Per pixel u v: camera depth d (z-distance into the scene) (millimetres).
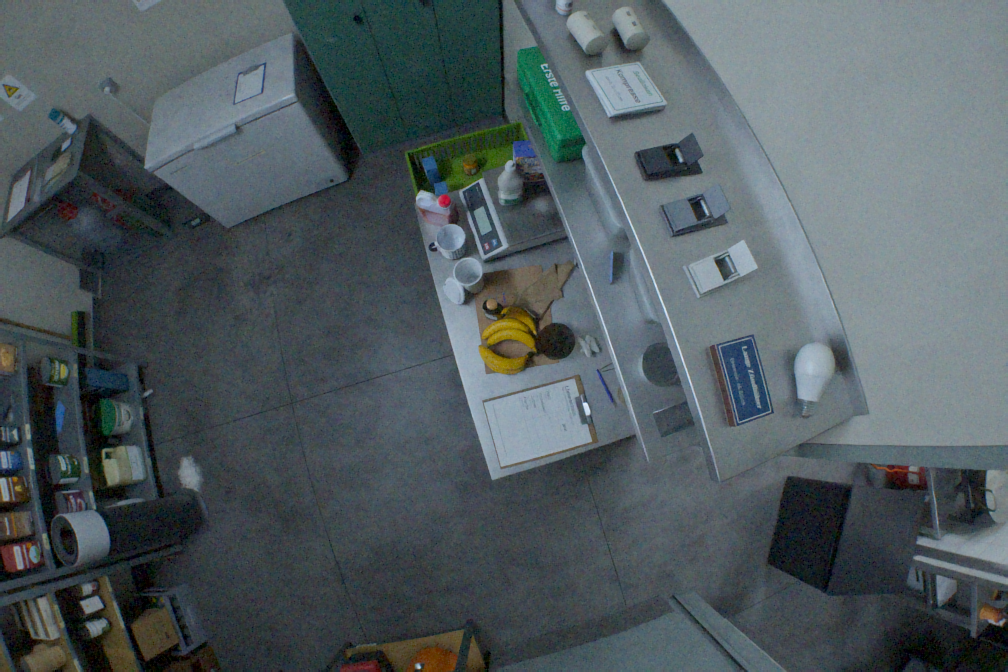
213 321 2270
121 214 1915
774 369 536
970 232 280
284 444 2148
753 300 553
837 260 497
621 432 1353
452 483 2130
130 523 1460
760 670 1155
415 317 2285
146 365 2195
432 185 2033
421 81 1970
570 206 920
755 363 517
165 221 2345
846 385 531
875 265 429
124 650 1261
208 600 1949
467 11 1606
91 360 2104
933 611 1474
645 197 579
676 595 1998
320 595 1994
